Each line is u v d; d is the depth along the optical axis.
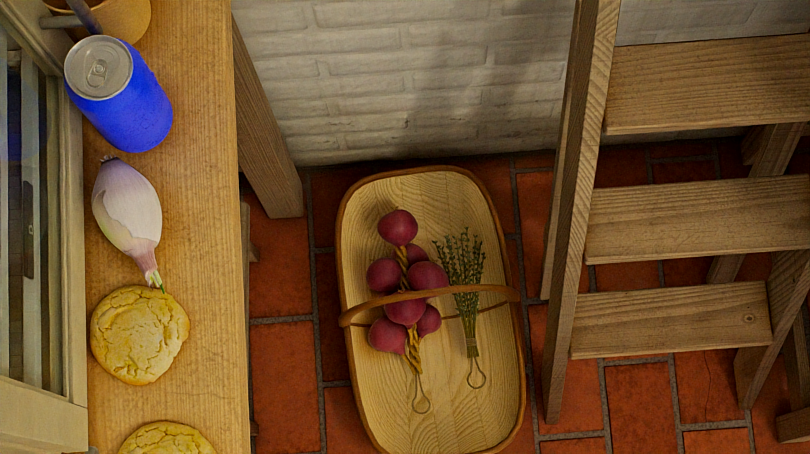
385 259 1.765
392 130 1.780
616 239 1.413
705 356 1.868
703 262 1.896
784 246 1.414
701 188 1.425
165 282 0.989
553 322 1.613
